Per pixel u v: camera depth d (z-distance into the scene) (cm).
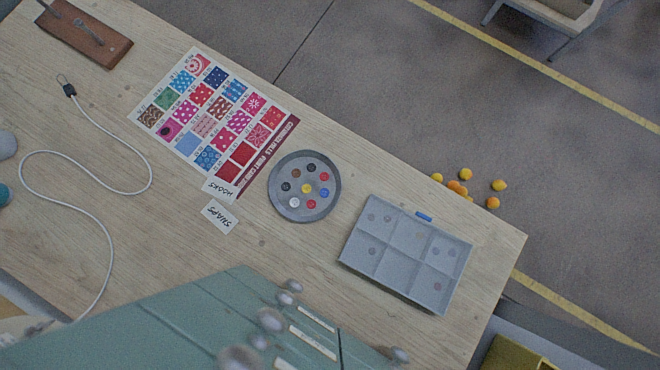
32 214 50.6
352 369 33.3
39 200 51.1
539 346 56.1
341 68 157.5
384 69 158.1
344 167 53.7
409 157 148.5
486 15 159.9
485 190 146.1
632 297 137.6
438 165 148.0
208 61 57.3
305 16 163.4
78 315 47.6
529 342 56.2
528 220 143.6
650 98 158.7
